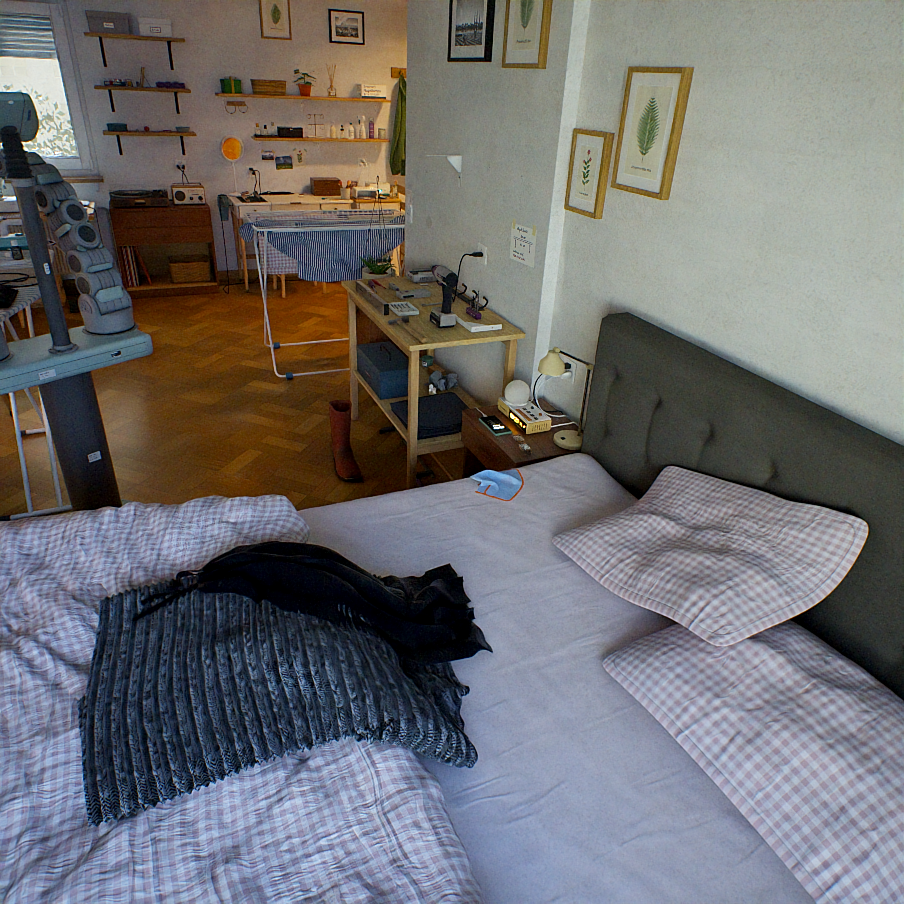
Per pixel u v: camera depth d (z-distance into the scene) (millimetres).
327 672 1208
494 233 3028
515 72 2659
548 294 2760
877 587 1446
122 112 5278
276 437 3581
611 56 2230
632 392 2108
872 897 1027
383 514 1959
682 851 1133
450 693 1351
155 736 1120
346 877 969
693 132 1962
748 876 1102
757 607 1368
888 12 1423
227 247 6052
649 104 2077
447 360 3765
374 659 1275
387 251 4241
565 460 2287
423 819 1045
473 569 1760
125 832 992
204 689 1207
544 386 2969
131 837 992
